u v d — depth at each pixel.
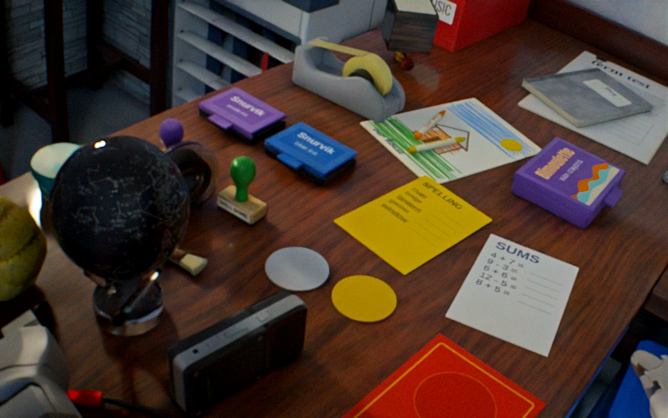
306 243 0.735
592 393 1.699
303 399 0.584
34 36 1.862
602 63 1.316
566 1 1.363
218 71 1.452
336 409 0.586
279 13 1.203
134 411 0.523
